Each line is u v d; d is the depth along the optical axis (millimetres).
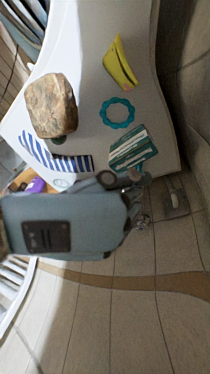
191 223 349
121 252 417
